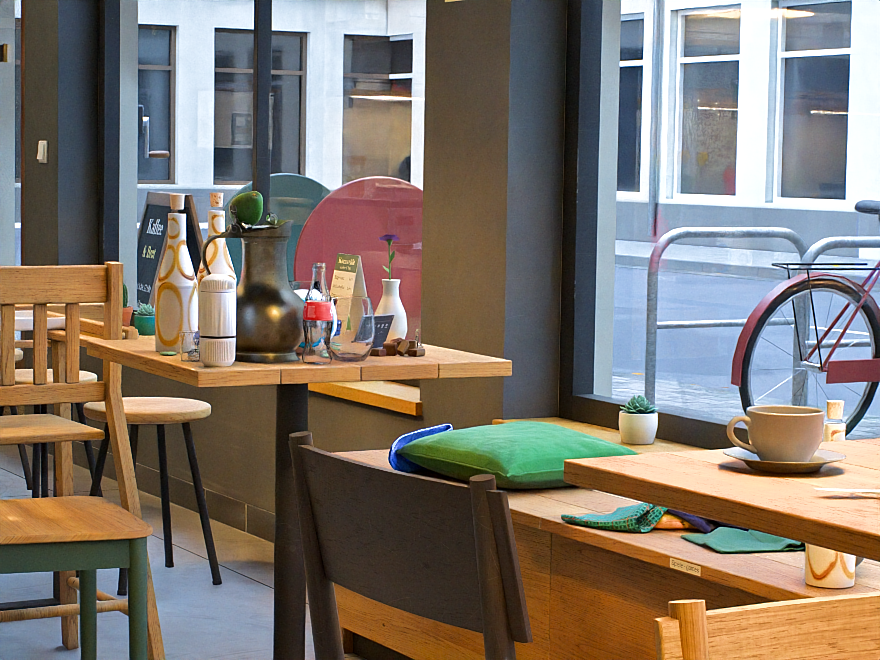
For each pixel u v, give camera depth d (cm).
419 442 428.3
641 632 359.9
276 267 366.0
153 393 672.7
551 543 384.7
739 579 331.4
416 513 196.0
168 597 521.7
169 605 512.4
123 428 421.6
